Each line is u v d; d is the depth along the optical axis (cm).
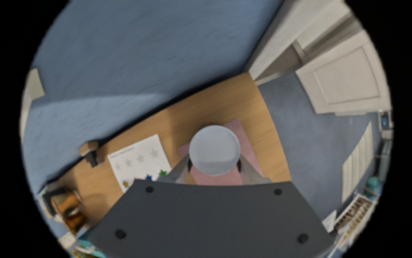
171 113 24.4
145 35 7.5
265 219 5.7
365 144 96.8
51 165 15.5
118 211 5.8
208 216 6.4
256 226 5.4
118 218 5.3
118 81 11.1
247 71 24.0
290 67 99.2
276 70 99.7
